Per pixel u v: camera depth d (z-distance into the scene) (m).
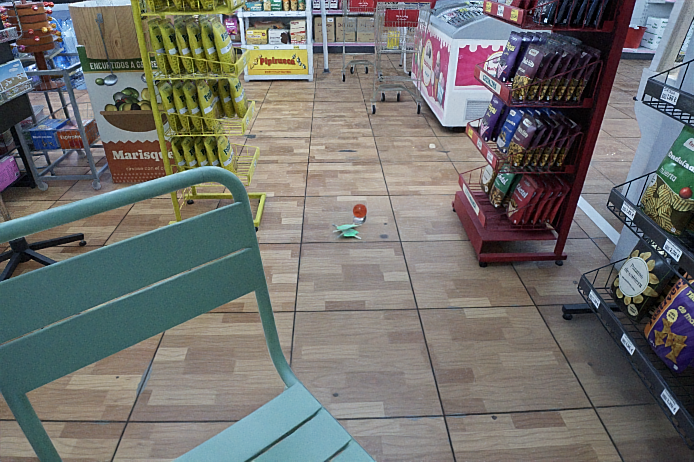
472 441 1.179
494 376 1.366
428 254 1.928
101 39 2.051
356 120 3.470
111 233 2.060
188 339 1.493
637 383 1.333
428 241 2.015
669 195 1.161
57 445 1.149
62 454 1.128
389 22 3.254
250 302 1.657
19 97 1.539
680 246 1.027
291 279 1.776
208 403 1.278
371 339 1.501
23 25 2.003
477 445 1.169
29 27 2.017
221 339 1.496
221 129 1.868
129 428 1.202
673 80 1.863
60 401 1.269
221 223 0.716
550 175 1.807
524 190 1.771
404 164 2.749
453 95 3.054
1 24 1.436
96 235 2.043
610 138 3.196
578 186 1.664
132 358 1.417
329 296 1.689
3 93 1.424
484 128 1.912
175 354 1.436
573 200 1.696
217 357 1.428
